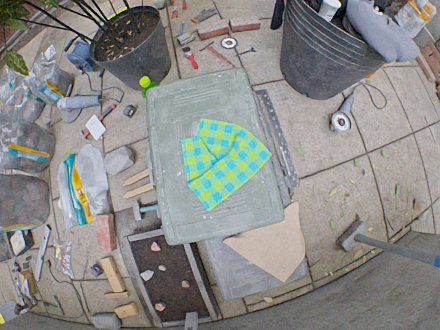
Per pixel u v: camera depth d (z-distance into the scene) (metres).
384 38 0.394
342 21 0.554
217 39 1.099
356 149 0.974
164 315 0.729
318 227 0.898
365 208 0.913
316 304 0.707
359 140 0.984
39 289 0.760
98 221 0.827
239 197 0.577
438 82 1.084
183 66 1.059
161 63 0.907
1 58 1.252
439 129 1.017
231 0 1.186
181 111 0.626
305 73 0.812
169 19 1.153
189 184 0.561
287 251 0.697
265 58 1.072
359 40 0.463
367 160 0.962
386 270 0.680
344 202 0.921
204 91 0.639
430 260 0.332
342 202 0.921
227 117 0.621
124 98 1.021
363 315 0.489
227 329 0.713
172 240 0.551
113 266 0.818
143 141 0.973
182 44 1.070
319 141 0.979
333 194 0.929
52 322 0.660
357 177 0.945
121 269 0.844
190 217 0.565
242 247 0.699
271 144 0.775
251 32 1.112
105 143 0.971
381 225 0.891
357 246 0.875
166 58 0.935
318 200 0.922
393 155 0.971
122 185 0.930
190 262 0.778
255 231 0.694
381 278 0.647
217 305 0.826
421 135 1.001
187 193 0.578
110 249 0.803
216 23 1.048
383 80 1.072
